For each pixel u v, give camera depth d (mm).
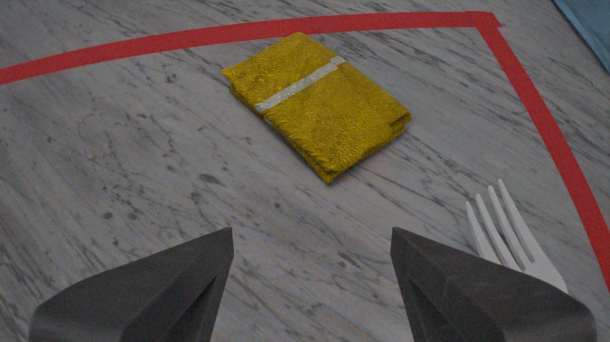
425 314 117
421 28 319
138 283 91
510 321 72
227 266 138
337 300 204
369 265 214
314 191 236
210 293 122
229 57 288
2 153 235
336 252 217
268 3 324
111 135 248
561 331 68
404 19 323
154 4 320
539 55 317
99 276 91
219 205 228
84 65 280
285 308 200
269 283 206
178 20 309
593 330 68
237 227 221
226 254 137
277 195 233
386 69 291
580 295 208
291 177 240
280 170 242
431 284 107
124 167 236
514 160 256
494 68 301
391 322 199
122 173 234
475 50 311
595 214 237
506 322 72
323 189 237
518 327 70
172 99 266
